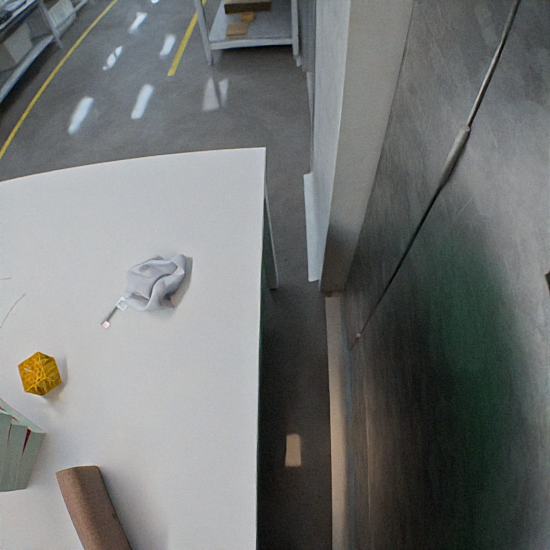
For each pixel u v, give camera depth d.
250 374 0.575
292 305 1.434
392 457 0.673
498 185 0.297
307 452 1.179
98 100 2.225
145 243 0.703
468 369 0.370
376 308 0.865
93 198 0.773
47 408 0.557
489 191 0.316
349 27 0.472
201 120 1.990
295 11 1.910
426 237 0.509
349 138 0.703
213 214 0.724
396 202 0.646
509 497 0.250
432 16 0.366
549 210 0.223
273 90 2.087
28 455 0.492
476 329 0.355
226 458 0.516
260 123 1.939
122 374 0.584
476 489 0.316
